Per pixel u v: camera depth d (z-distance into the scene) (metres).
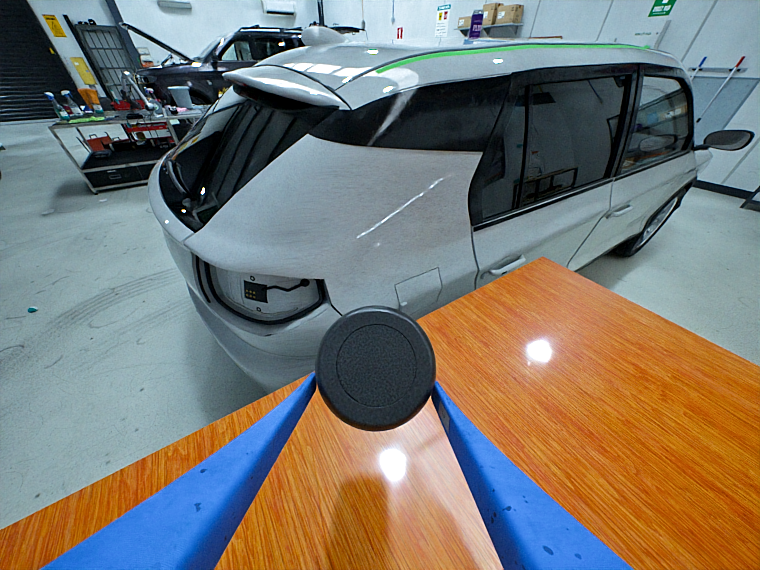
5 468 1.210
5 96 7.320
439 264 0.862
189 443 0.463
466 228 0.876
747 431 0.478
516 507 0.072
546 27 4.656
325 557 0.357
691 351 0.610
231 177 1.149
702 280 2.244
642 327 0.664
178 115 3.743
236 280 0.739
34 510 1.097
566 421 0.492
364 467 0.436
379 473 0.430
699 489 0.414
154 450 1.266
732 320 1.899
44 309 1.980
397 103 0.655
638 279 2.254
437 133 0.714
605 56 0.992
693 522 0.384
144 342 1.749
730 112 3.414
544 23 4.659
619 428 0.482
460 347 0.618
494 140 0.798
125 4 7.584
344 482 0.420
